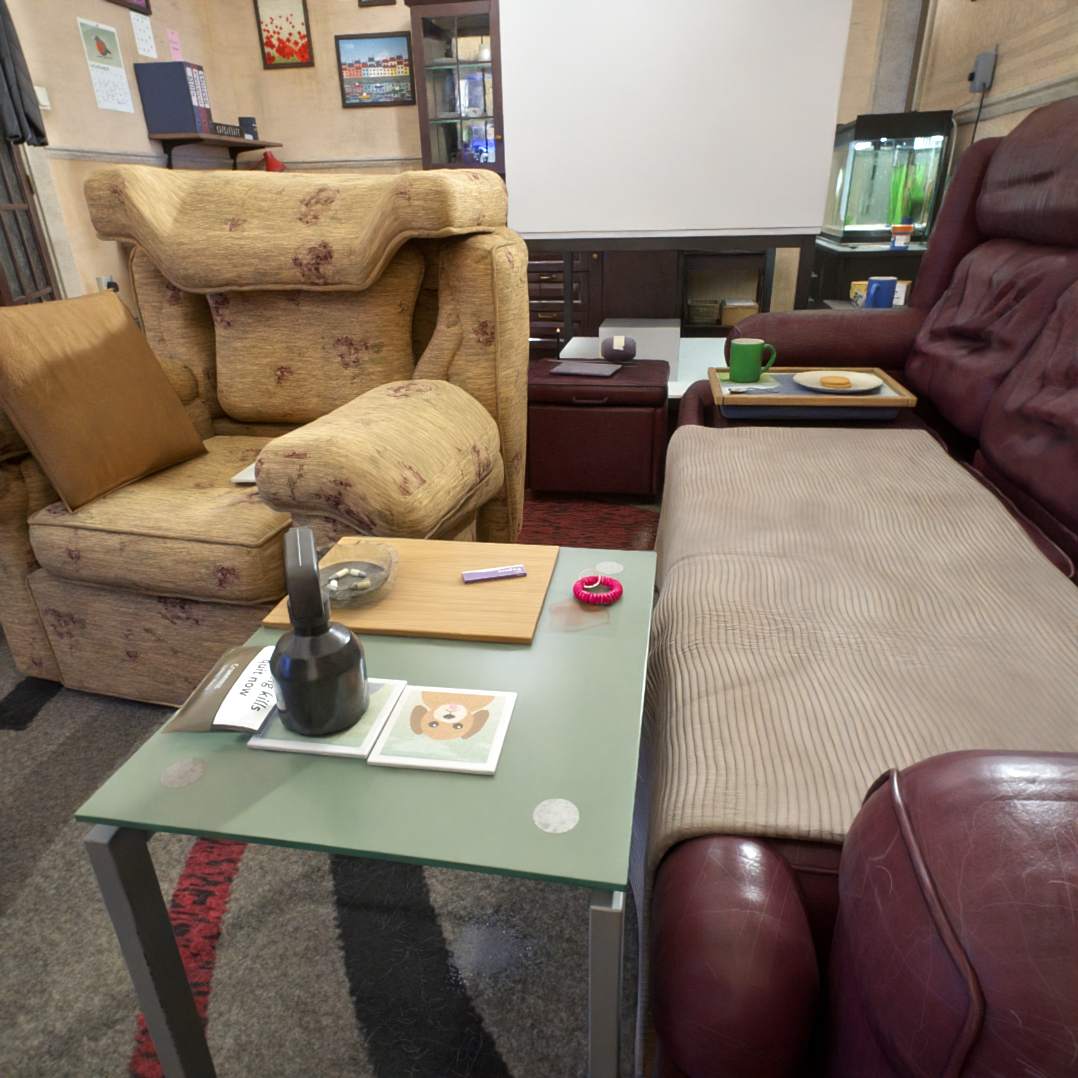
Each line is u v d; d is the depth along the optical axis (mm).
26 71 2913
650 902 674
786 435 1607
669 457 1609
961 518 1185
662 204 2569
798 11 2292
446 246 1590
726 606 950
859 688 789
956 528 1152
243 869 1144
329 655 613
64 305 1381
